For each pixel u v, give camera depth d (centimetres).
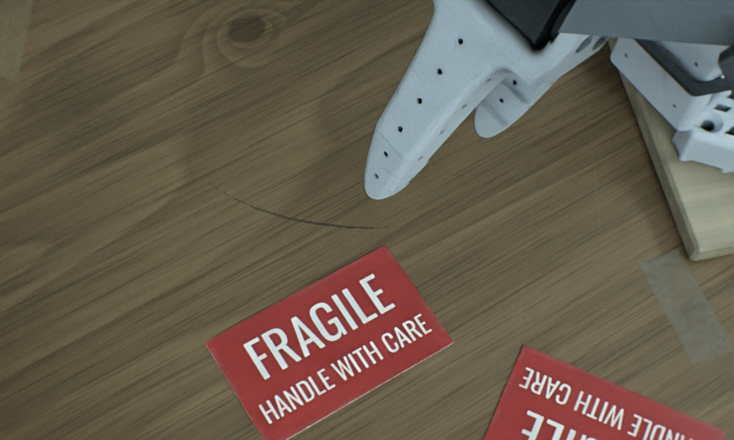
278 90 48.2
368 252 45.3
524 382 43.4
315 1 50.2
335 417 42.4
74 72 48.0
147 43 48.8
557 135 48.1
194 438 41.8
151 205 45.6
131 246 44.8
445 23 30.3
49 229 44.9
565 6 28.9
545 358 43.8
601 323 44.7
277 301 44.2
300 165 46.8
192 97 47.8
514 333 44.3
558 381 43.5
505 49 29.5
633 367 44.0
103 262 44.5
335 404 42.6
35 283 44.0
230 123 47.4
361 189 46.5
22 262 44.3
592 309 44.9
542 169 47.4
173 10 49.6
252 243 45.2
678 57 41.4
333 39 49.5
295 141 47.2
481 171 47.2
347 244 45.4
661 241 46.3
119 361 42.9
